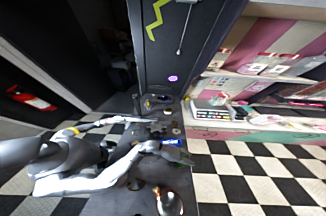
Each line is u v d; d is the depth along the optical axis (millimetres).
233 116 815
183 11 483
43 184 277
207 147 1380
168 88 941
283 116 960
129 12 488
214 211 851
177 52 645
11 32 751
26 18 808
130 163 302
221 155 1293
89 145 473
